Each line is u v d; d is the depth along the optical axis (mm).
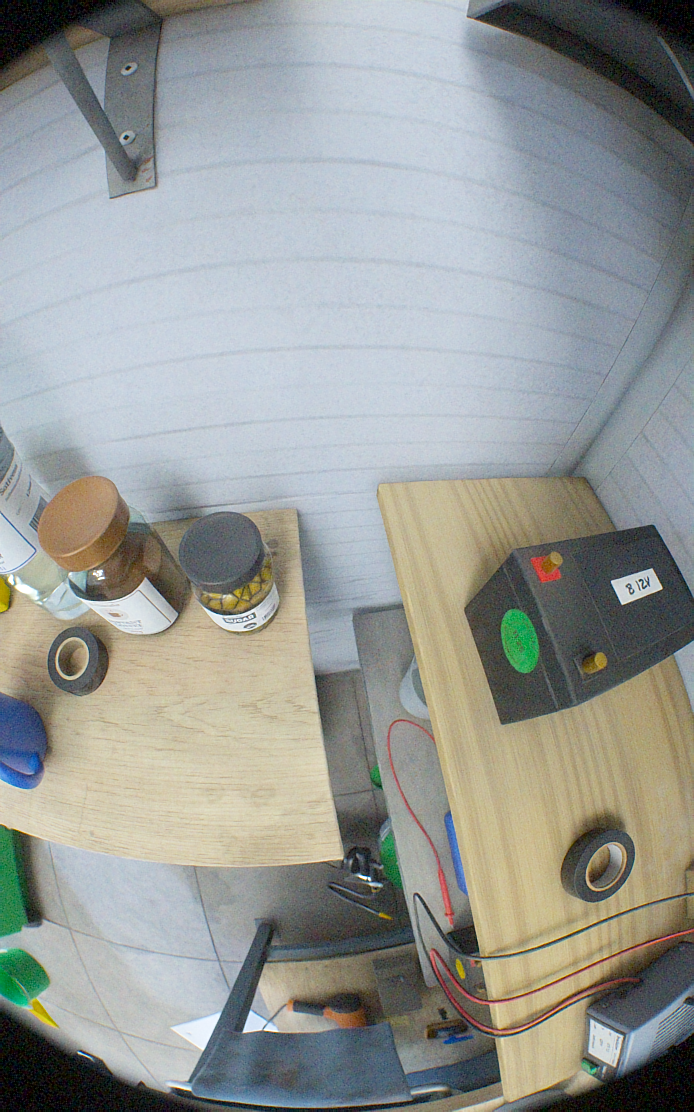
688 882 128
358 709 1086
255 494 356
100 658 251
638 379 284
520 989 98
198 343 211
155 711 249
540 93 77
